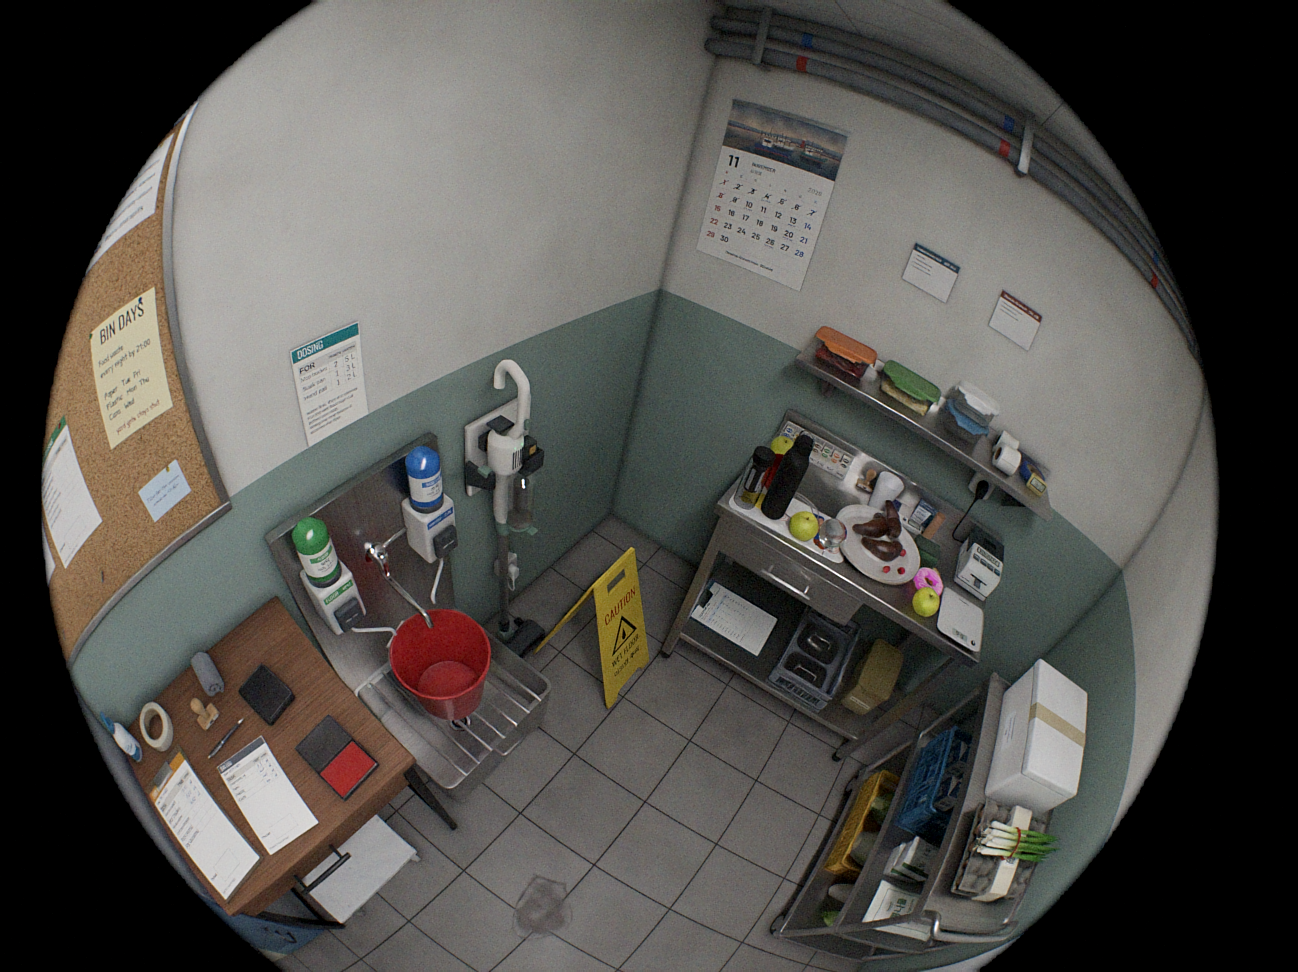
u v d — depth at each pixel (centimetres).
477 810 140.7
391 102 57.7
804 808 157.3
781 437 160.2
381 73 51.3
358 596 102.6
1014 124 69.0
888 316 134.9
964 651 116.1
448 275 95.4
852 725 165.3
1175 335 62.1
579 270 131.8
